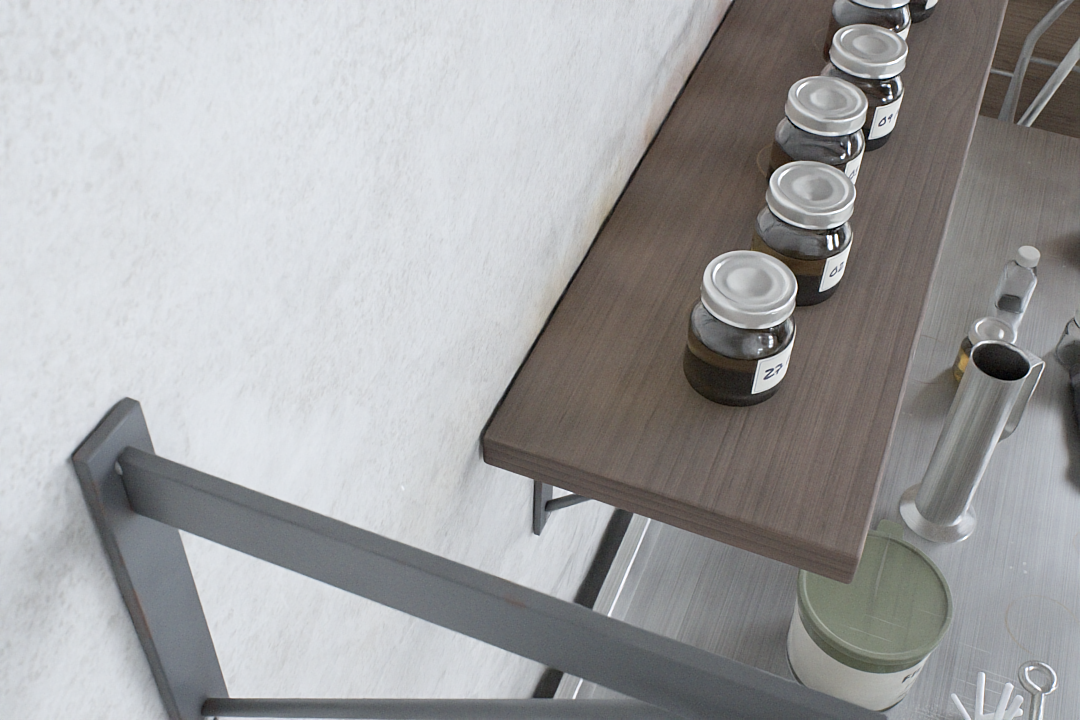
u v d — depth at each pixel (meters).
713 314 0.652
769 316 0.642
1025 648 1.187
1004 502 1.312
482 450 0.686
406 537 0.602
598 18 0.657
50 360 0.299
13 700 0.326
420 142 0.477
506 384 0.694
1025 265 1.473
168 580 0.374
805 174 0.726
